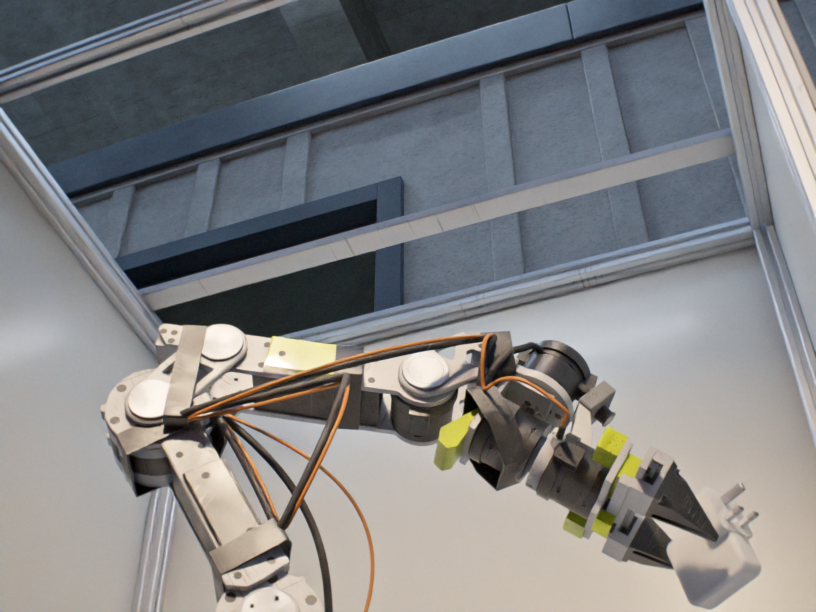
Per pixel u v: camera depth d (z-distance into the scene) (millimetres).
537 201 1538
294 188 2122
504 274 1780
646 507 902
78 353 1514
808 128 817
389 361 1011
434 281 1842
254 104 2342
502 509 1420
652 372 1478
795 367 1367
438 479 1486
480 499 1442
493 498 1436
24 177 1465
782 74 875
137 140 2414
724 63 1338
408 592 1387
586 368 1038
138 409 944
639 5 2106
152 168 2328
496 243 1832
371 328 1677
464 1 6210
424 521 1449
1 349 1347
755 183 1484
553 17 2176
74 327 1520
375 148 2137
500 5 6229
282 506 1547
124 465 955
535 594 1324
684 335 1499
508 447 960
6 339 1362
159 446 936
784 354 1422
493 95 2099
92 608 1395
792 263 1388
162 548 1541
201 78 6570
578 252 1772
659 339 1510
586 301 1600
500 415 967
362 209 2028
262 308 2606
